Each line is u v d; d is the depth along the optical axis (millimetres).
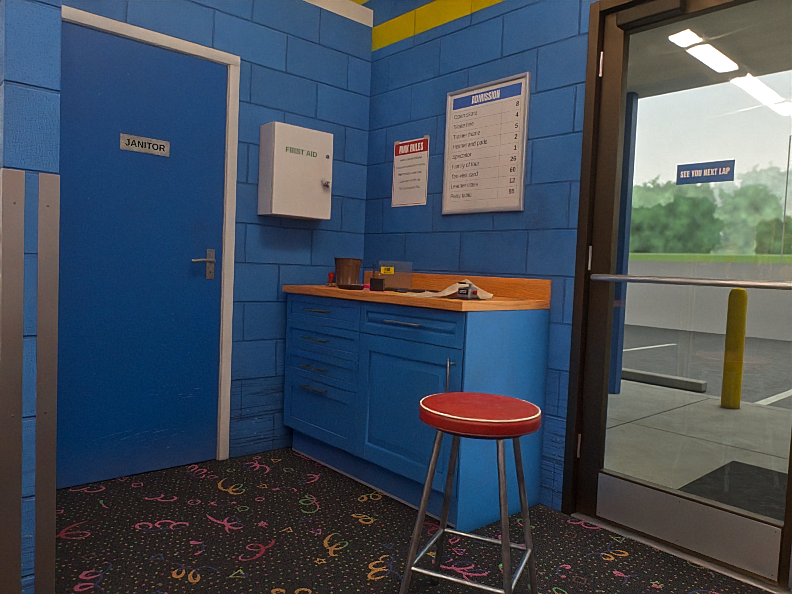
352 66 3412
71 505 2402
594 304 2465
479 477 2329
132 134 2651
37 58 1427
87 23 2489
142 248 2714
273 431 3222
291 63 3146
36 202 1446
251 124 3016
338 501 2563
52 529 1516
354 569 1992
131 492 2563
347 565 2017
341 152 3401
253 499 2545
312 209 3115
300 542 2170
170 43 2721
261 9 3010
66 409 2546
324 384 2911
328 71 3305
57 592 1778
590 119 2434
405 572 1619
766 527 1990
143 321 2738
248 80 2989
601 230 2441
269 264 3138
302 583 1891
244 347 3073
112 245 2626
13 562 1462
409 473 2454
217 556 2040
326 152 3150
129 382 2714
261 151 3037
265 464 2995
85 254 2556
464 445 2255
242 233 3023
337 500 2574
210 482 2719
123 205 2646
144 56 2663
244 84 2976
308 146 3073
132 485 2642
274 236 3147
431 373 2359
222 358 2999
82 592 1785
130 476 2750
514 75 2703
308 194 3092
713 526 2115
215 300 2967
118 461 2704
